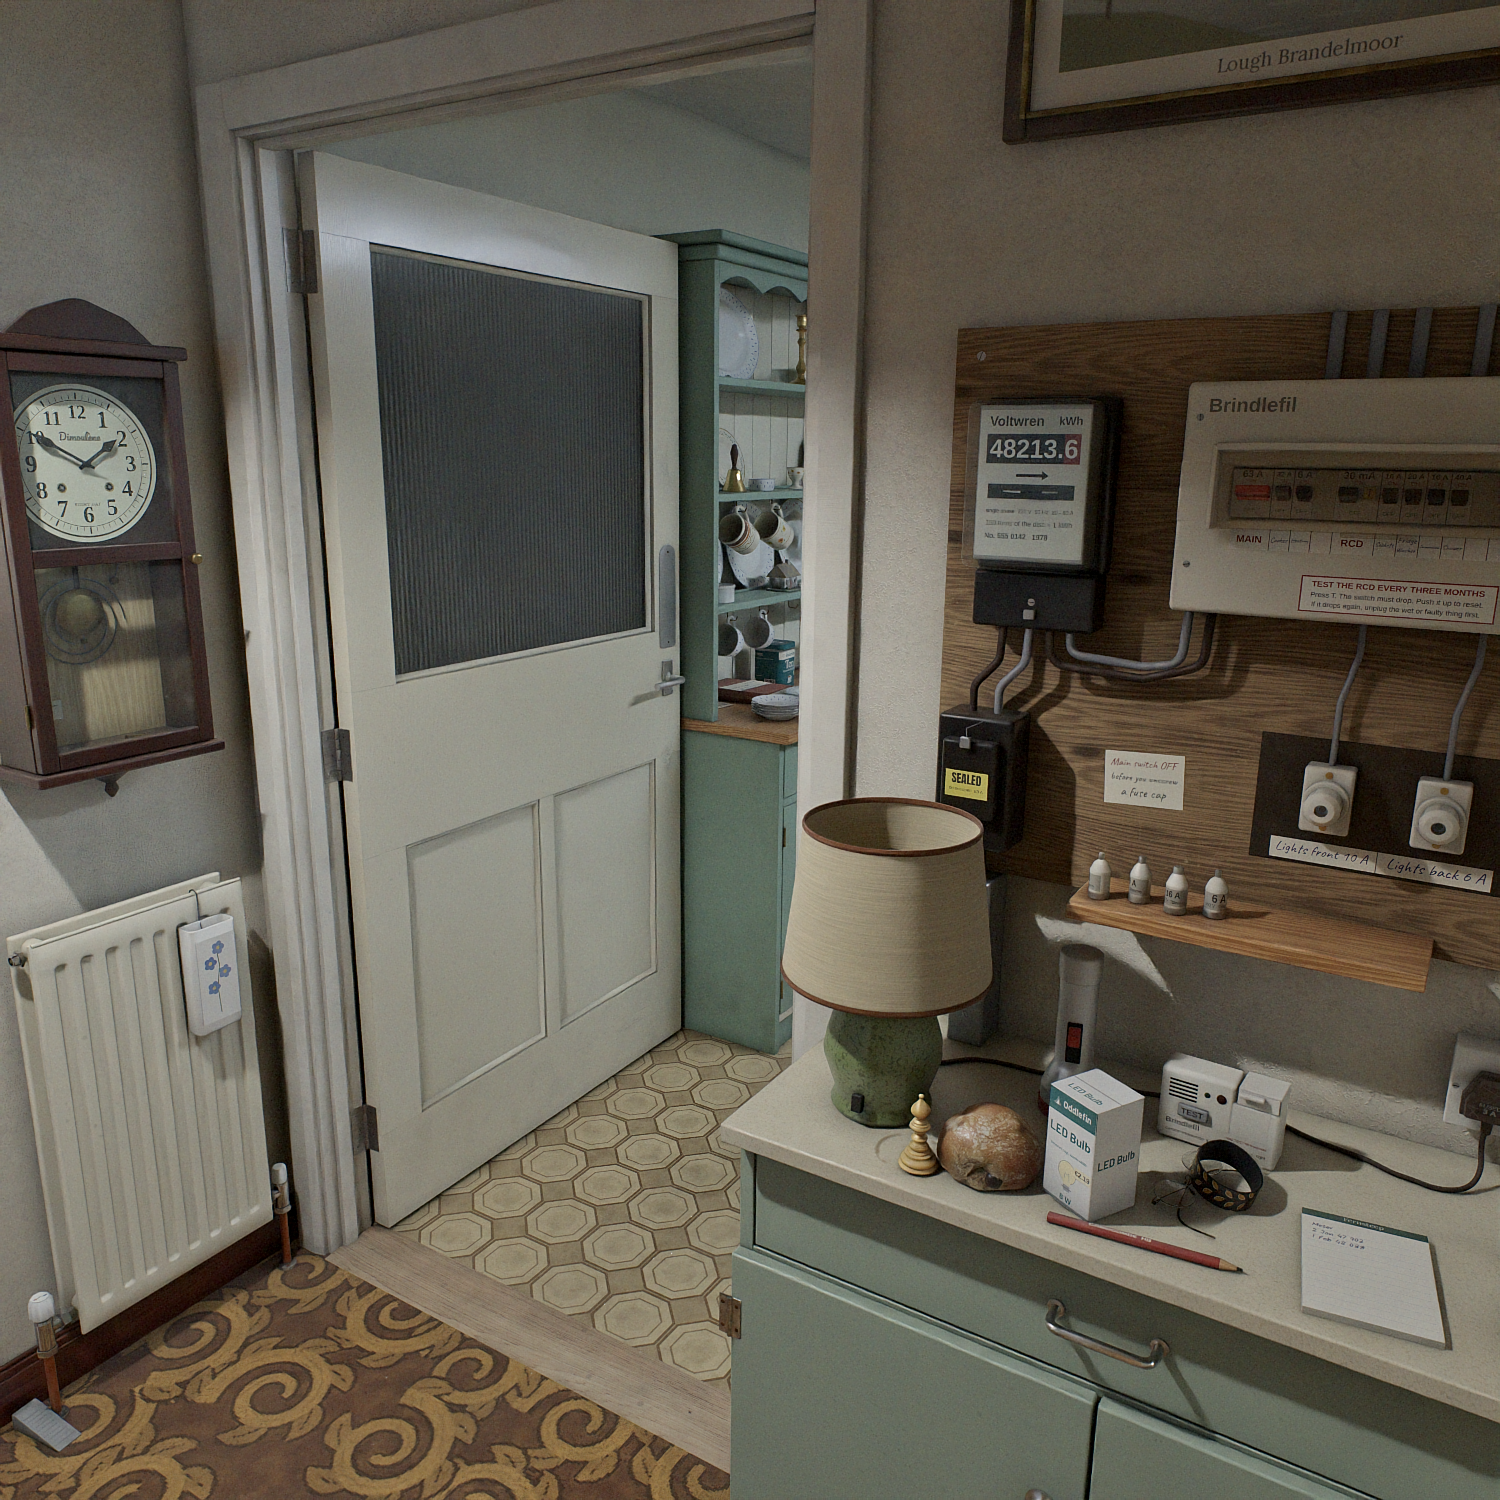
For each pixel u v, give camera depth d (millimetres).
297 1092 2293
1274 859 1258
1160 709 1290
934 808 1317
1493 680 1122
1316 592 1126
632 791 2968
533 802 2642
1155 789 1309
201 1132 2094
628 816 2968
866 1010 1176
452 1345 2133
